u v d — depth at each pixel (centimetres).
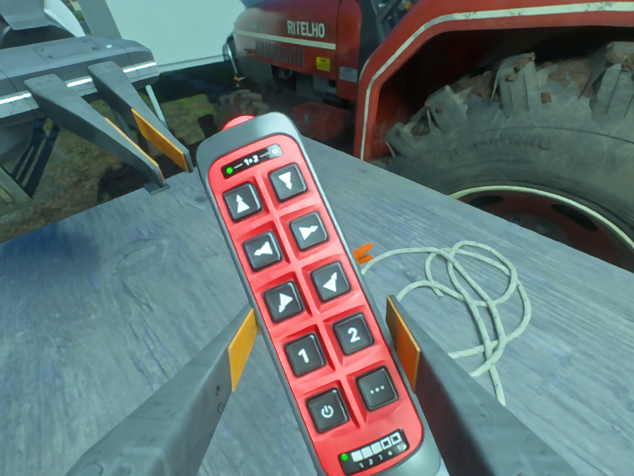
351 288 14.3
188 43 228.6
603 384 40.2
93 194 239.6
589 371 41.6
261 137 14.9
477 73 78.4
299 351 13.9
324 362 13.8
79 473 6.0
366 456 13.2
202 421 8.6
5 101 17.7
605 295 51.2
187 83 501.8
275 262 14.4
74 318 51.1
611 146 51.9
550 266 56.6
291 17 159.8
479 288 51.7
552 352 43.8
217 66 601.1
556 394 39.5
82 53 20.1
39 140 330.8
